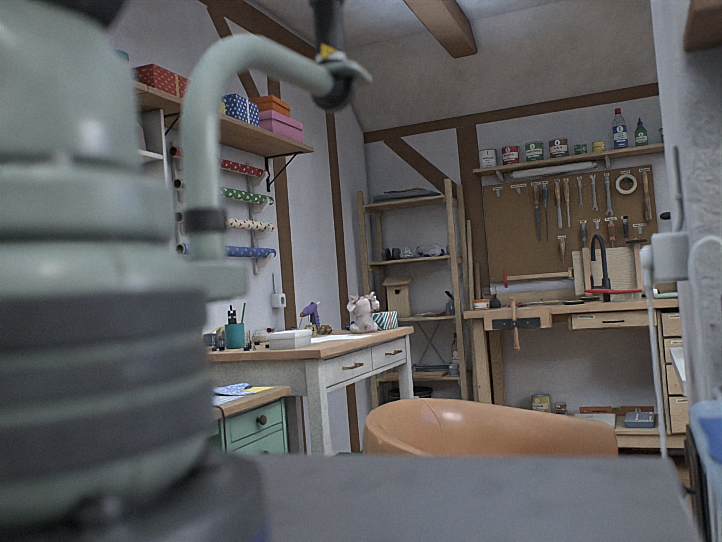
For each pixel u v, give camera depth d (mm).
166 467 250
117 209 248
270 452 2094
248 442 1989
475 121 4327
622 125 3867
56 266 227
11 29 244
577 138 4089
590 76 3968
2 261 221
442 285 4410
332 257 3987
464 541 315
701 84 841
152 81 2247
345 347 2387
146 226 261
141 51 2547
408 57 4096
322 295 3819
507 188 4226
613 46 3794
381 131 4573
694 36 787
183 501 254
